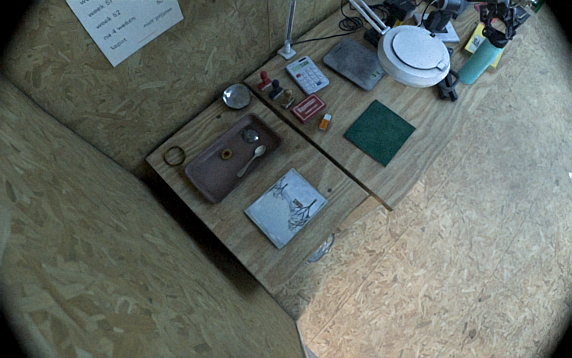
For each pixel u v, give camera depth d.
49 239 0.229
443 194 1.698
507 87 1.994
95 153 0.673
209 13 0.700
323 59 1.016
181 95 0.848
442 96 0.970
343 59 1.018
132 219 0.516
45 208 0.263
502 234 1.622
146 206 0.717
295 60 1.033
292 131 0.936
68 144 0.515
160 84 0.751
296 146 0.919
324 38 1.069
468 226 1.635
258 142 0.916
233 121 0.943
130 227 0.468
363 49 1.037
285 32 0.930
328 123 0.949
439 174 1.740
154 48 0.652
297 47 1.054
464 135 1.838
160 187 1.127
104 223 0.379
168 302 0.353
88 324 0.190
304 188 0.859
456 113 0.978
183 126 0.965
